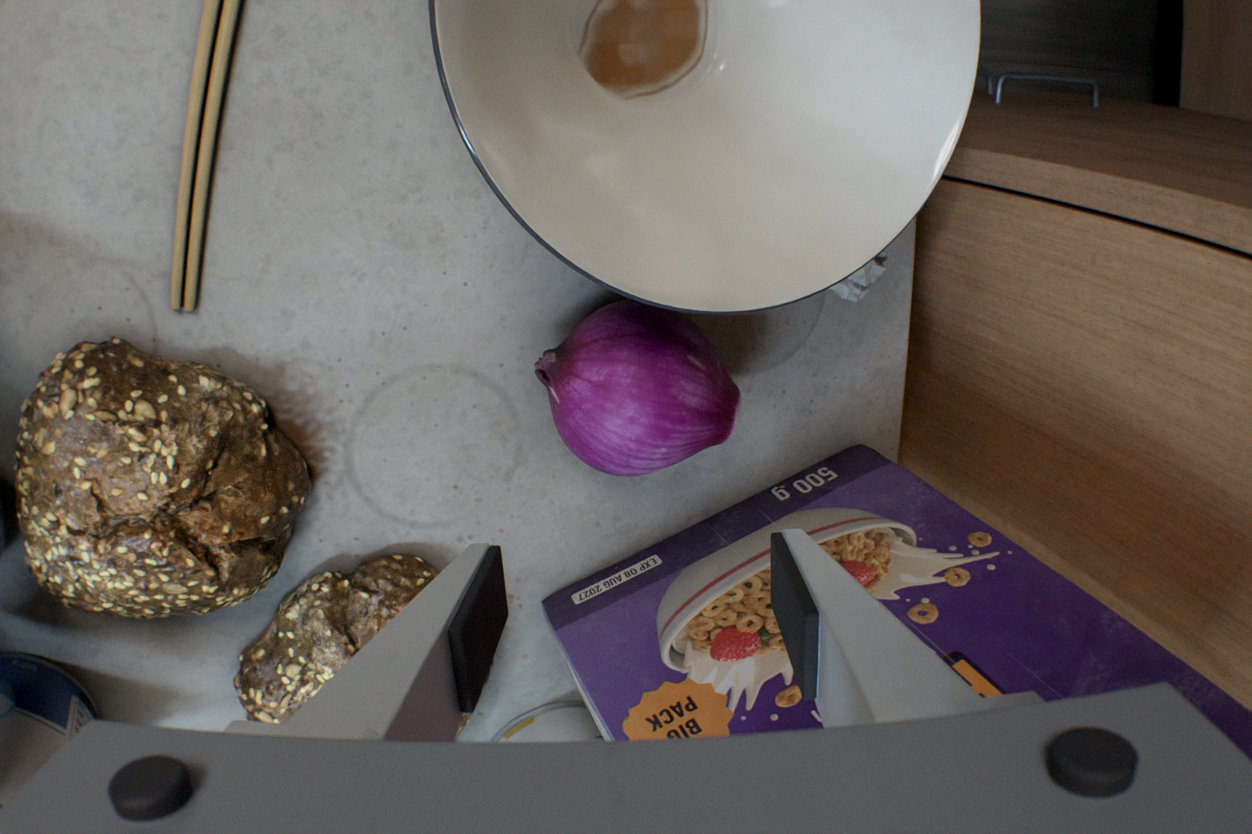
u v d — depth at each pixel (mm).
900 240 372
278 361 283
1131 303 313
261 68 239
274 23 234
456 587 115
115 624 294
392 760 52
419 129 269
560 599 369
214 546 262
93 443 236
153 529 246
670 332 293
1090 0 1250
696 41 286
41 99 211
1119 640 260
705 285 252
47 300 238
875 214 267
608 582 371
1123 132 521
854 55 270
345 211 271
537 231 216
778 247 267
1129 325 317
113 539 239
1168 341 299
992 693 260
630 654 327
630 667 321
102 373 239
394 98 261
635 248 247
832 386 391
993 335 401
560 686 402
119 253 243
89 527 238
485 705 388
